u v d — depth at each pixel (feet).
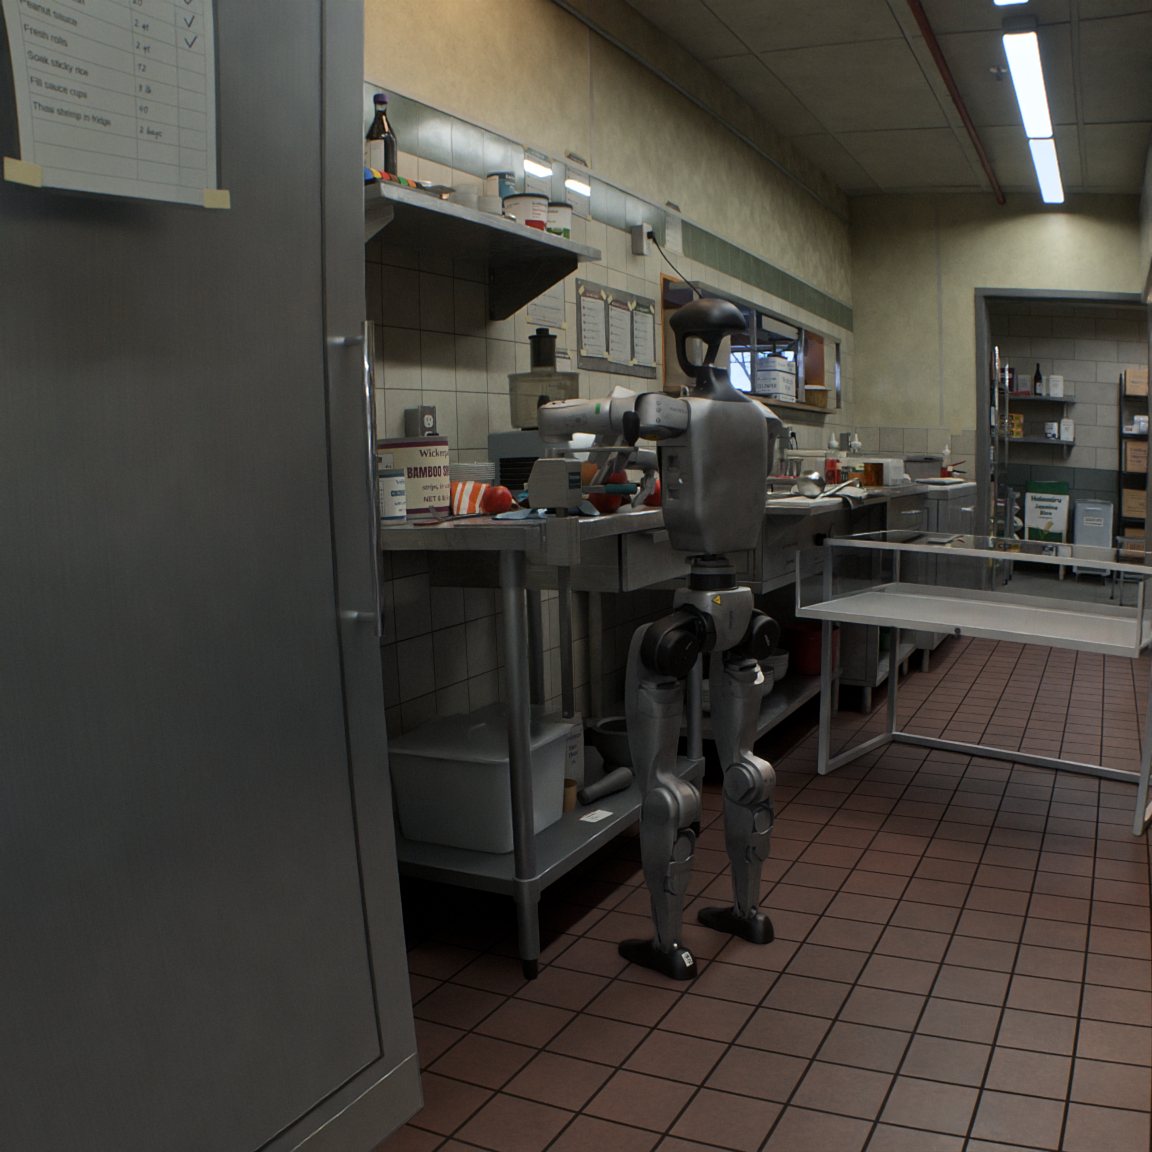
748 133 14.104
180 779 3.290
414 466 7.296
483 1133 5.431
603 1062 6.101
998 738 12.653
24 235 2.417
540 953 7.492
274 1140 3.837
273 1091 3.824
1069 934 7.421
